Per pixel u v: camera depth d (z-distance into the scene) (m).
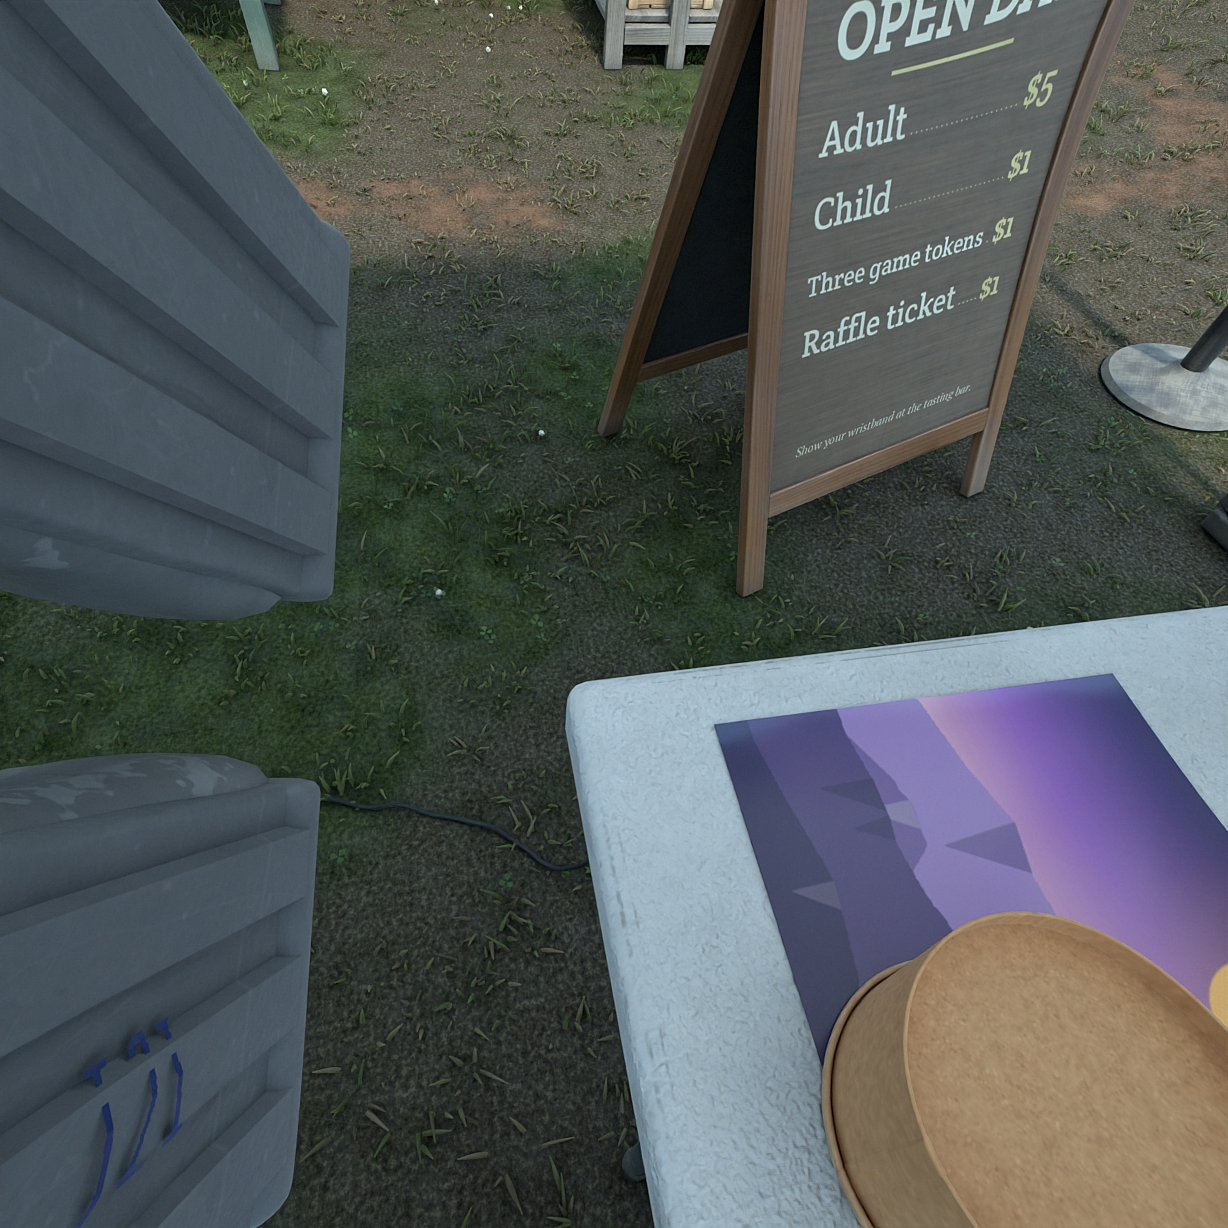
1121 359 1.930
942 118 1.120
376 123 2.509
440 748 1.216
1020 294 1.386
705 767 0.389
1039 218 1.313
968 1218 0.227
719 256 1.368
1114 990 0.276
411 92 2.665
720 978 0.331
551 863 1.119
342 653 1.309
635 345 1.456
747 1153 0.296
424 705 1.260
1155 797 0.395
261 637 1.316
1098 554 1.562
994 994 0.272
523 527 1.509
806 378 1.241
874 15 0.992
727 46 1.009
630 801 0.376
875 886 0.358
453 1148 0.915
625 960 0.336
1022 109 1.186
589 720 0.402
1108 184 2.546
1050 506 1.638
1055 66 1.178
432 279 2.002
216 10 2.849
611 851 0.362
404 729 1.232
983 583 1.497
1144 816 0.388
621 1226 0.884
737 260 1.403
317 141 2.407
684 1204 0.286
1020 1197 0.240
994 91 1.144
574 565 1.459
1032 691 0.429
